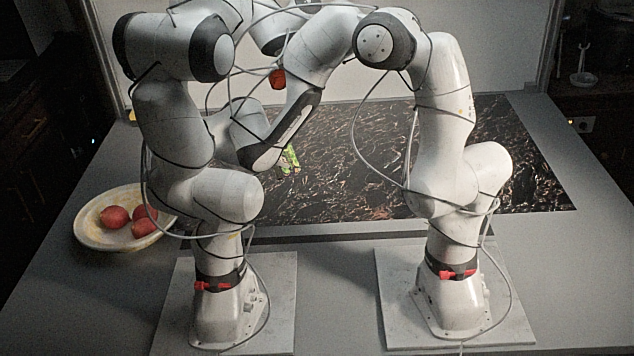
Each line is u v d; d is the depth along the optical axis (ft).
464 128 3.431
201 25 2.916
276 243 4.974
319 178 5.761
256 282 4.298
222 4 3.201
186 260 4.809
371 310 4.271
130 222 5.344
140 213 5.113
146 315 4.373
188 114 3.082
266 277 4.579
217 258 3.885
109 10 6.450
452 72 3.328
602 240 4.749
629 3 8.058
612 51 7.940
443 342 3.941
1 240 7.145
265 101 7.176
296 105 3.702
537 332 4.010
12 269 7.351
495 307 4.172
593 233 4.827
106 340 4.195
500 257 4.601
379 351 3.958
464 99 3.395
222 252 3.866
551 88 7.875
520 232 4.895
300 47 3.594
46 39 8.437
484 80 7.026
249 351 3.981
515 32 6.652
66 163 8.904
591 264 4.527
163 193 3.565
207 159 3.357
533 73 6.975
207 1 3.109
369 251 4.814
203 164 3.343
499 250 4.725
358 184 5.631
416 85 3.445
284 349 3.976
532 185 5.437
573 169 5.618
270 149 3.899
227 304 3.994
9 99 7.547
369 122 6.656
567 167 5.653
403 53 3.244
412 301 4.270
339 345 4.022
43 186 8.199
